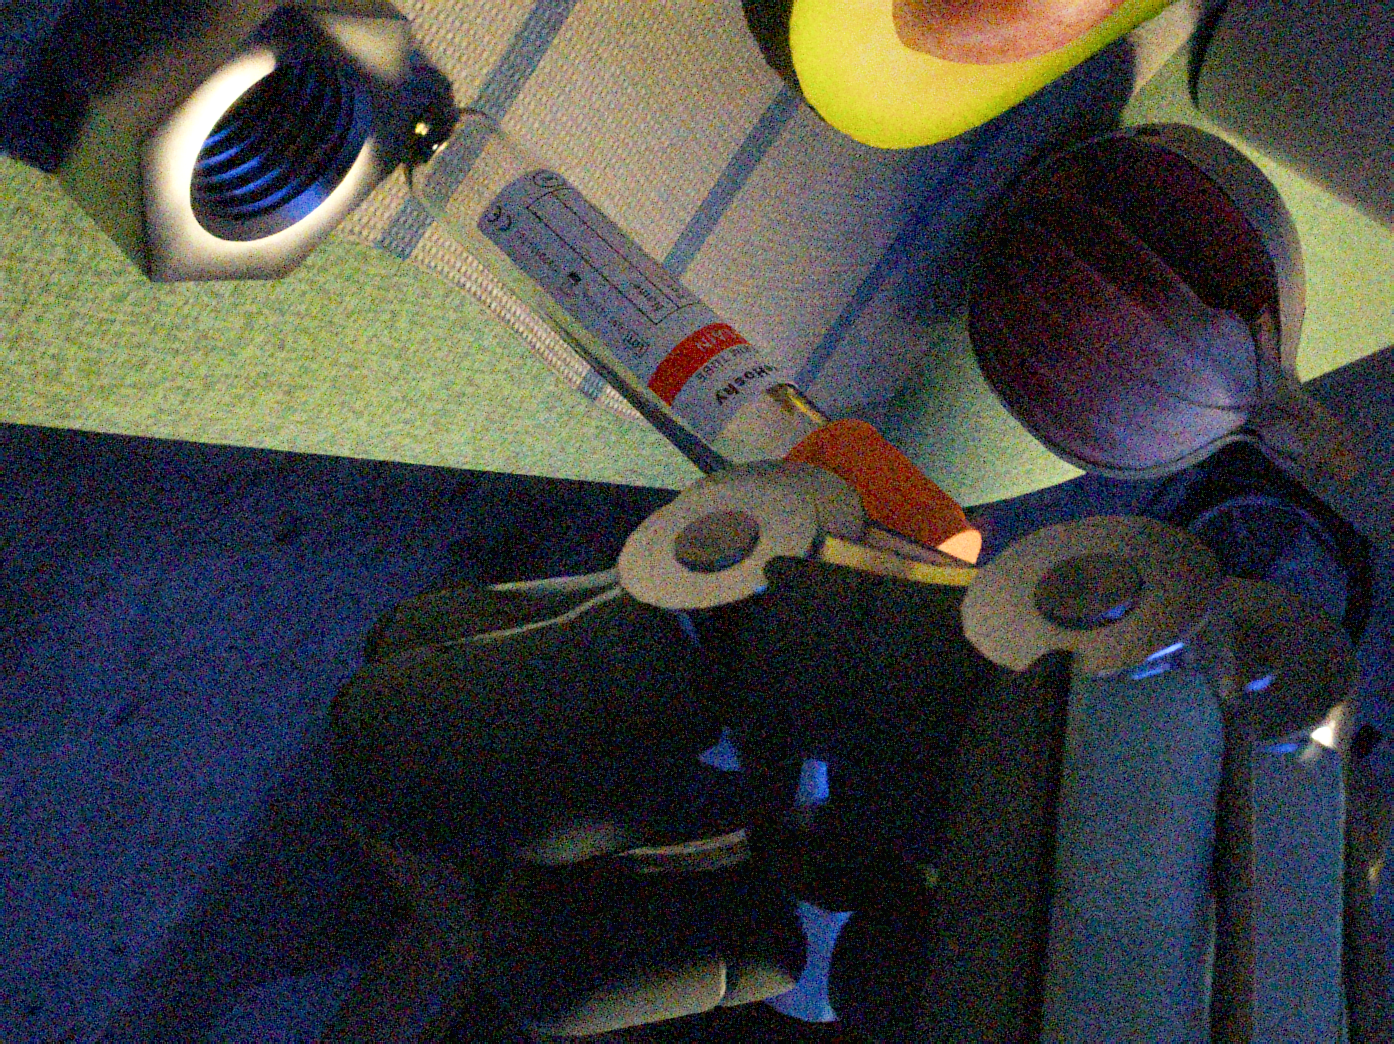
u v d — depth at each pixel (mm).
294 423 273
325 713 2277
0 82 202
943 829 173
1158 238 366
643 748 142
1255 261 353
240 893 2414
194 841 2262
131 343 240
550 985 179
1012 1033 102
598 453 334
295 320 258
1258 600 152
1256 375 357
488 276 279
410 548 2175
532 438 316
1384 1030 159
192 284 241
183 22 198
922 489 218
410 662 143
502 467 321
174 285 239
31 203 216
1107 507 3741
